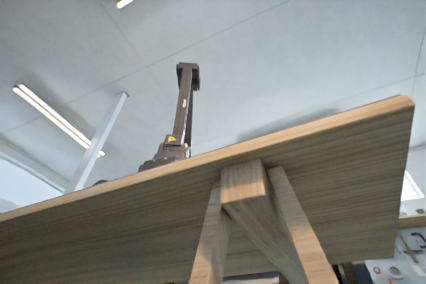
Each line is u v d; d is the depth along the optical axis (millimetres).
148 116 2862
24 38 2229
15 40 2249
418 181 2884
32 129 3064
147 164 562
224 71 2413
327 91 2557
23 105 2788
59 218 562
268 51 2257
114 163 3525
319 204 489
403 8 1984
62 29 2154
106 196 485
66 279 937
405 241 2527
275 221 396
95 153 2029
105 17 2073
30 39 2232
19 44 2272
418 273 2384
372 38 2147
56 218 562
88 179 3835
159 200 493
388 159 384
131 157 3418
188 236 618
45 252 726
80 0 1983
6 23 2153
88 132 3079
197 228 583
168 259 746
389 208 495
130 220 560
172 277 886
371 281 722
